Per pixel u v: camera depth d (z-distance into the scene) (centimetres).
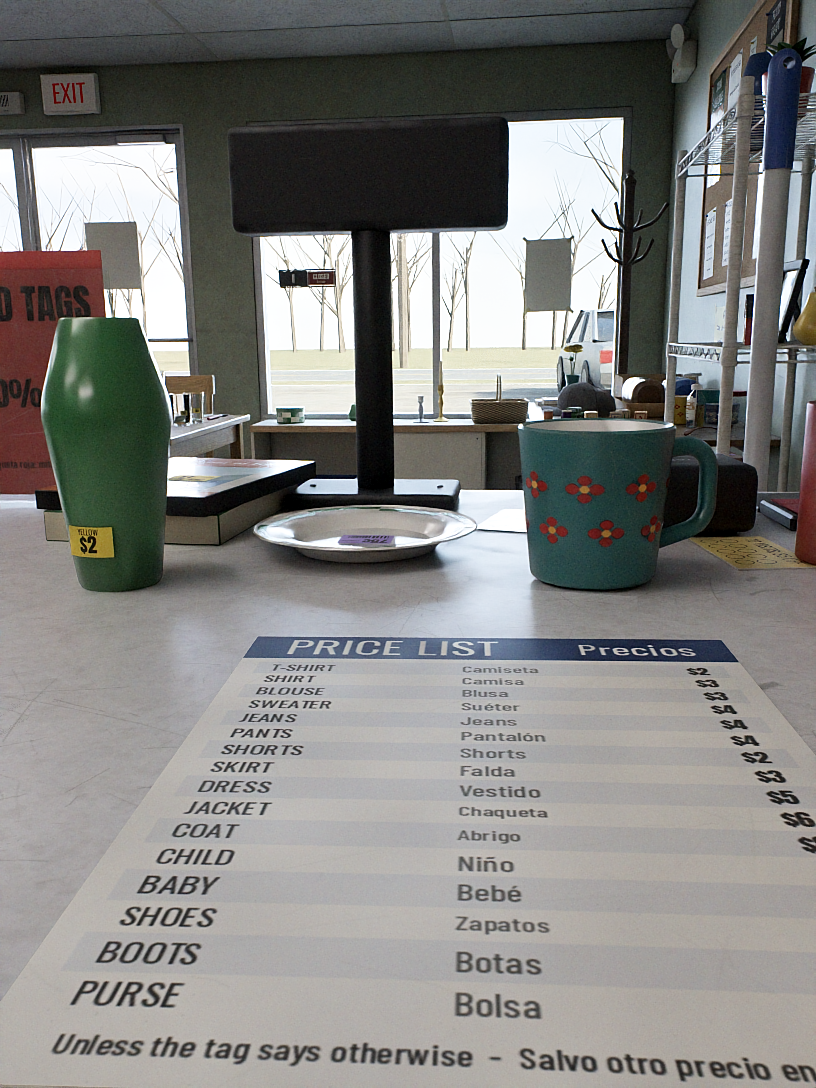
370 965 21.9
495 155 73.5
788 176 87.8
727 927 23.1
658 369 512.1
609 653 42.7
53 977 21.7
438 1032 19.8
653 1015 20.2
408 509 70.9
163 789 30.5
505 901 24.2
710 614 48.9
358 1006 20.6
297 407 517.7
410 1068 18.8
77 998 21.0
